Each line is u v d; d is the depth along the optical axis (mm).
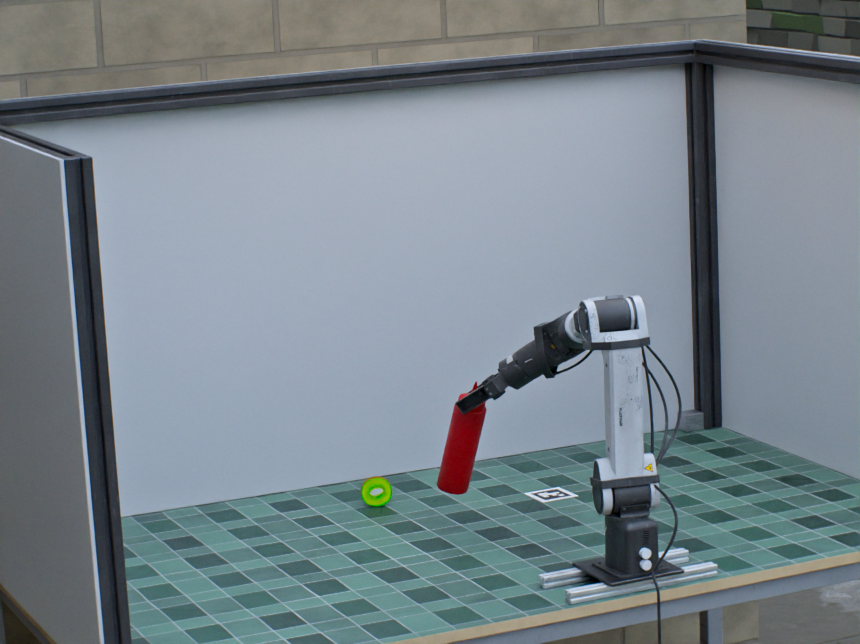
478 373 4409
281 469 4276
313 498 4234
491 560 3821
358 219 4255
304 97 4172
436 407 4385
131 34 4135
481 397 3922
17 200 3359
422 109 4270
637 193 4483
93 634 3289
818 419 4283
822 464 4289
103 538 3237
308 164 4197
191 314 4154
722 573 3695
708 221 4523
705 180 4504
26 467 3523
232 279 4175
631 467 3622
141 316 4116
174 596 3706
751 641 4904
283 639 3482
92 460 3211
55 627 3493
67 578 3383
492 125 4333
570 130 4401
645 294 4528
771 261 4361
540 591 3651
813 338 4264
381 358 4321
